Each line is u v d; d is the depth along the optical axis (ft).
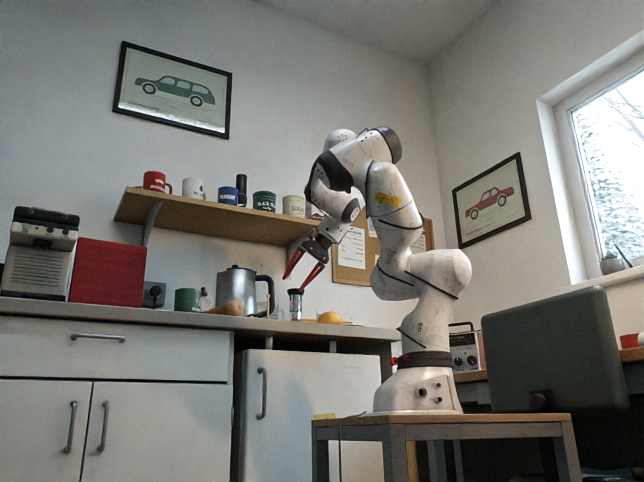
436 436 3.164
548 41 7.895
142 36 7.740
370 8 9.184
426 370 3.799
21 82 6.686
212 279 7.037
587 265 7.142
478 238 8.495
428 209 9.355
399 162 9.393
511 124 8.310
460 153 9.292
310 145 8.563
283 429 5.024
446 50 10.109
